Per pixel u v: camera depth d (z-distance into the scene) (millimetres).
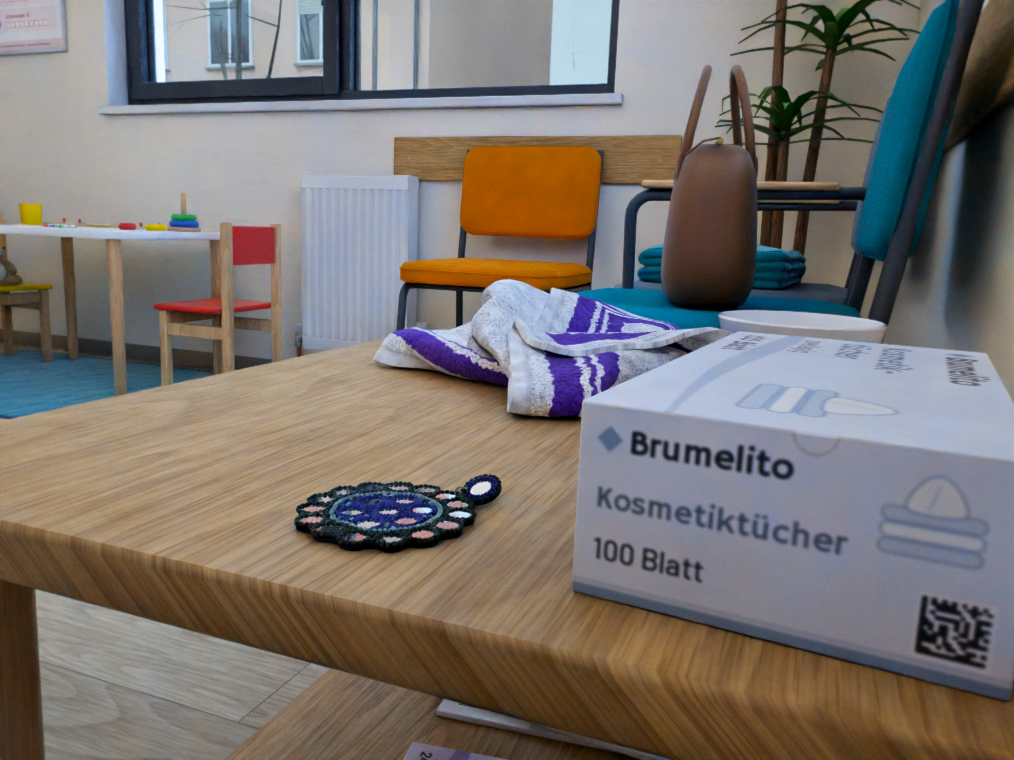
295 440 404
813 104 2213
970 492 191
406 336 609
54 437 393
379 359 618
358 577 250
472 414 476
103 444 384
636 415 227
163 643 1090
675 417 222
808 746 189
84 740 883
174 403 474
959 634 197
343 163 2775
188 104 2946
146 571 259
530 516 309
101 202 3200
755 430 213
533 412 465
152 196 3102
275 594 242
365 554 268
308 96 2893
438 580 250
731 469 217
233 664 1045
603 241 2485
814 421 218
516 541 284
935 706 192
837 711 188
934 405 247
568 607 235
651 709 202
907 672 204
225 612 249
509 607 234
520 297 619
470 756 508
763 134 2271
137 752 866
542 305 639
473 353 561
